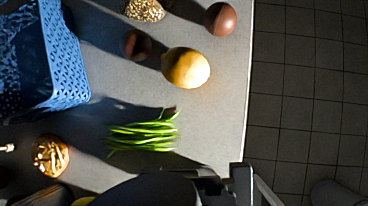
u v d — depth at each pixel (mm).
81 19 416
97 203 83
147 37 344
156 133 367
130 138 359
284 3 1121
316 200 978
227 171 354
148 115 381
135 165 380
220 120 361
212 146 361
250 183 173
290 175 1066
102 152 391
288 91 1094
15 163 423
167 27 385
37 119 405
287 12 1116
